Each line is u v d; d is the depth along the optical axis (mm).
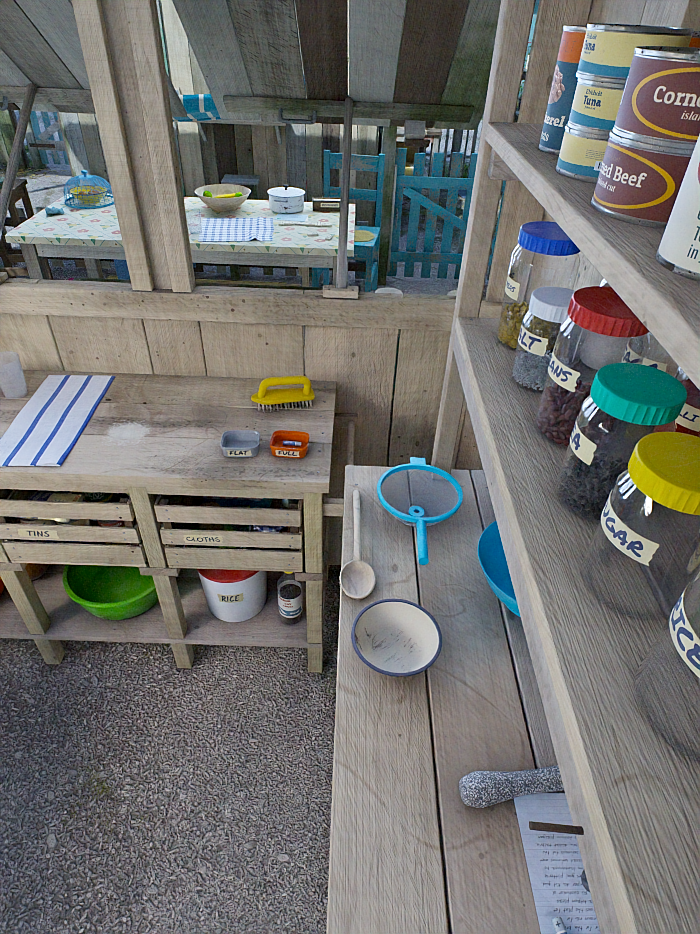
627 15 1029
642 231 443
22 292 1543
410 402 1783
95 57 1226
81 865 1471
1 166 6971
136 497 1435
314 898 1435
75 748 1696
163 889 1438
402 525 1145
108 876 1455
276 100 1761
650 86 415
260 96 1761
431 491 1228
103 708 1793
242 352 1685
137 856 1491
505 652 930
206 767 1668
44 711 1778
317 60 1579
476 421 836
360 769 780
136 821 1553
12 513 1471
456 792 762
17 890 1426
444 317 1573
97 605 1744
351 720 833
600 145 542
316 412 1597
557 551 585
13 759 1666
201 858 1492
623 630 513
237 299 1548
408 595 1011
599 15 1151
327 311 1566
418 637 923
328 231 3027
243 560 1571
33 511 1465
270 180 5292
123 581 1961
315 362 1703
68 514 1470
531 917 661
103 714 1778
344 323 1587
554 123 649
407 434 1858
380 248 4341
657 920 350
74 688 1840
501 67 792
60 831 1528
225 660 1936
